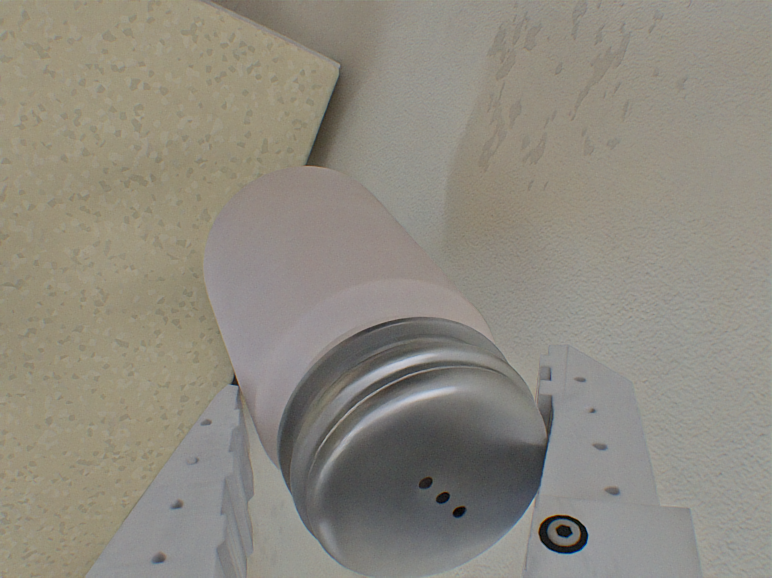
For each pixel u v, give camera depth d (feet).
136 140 0.704
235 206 0.490
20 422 0.723
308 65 0.811
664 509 0.190
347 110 0.880
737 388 0.423
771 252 0.419
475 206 0.660
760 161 0.434
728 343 0.435
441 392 0.243
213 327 0.864
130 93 0.679
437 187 0.710
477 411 0.250
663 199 0.496
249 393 0.327
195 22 0.694
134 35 0.655
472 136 0.681
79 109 0.647
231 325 0.383
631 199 0.520
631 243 0.514
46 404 0.740
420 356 0.257
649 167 0.511
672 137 0.497
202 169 0.772
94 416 0.791
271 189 0.475
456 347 0.264
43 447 0.755
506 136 0.643
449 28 0.743
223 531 0.235
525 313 0.587
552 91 0.605
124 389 0.807
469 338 0.296
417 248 0.392
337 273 0.324
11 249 0.651
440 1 0.766
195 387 0.879
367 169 0.817
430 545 0.271
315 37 0.998
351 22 0.921
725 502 0.412
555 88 0.603
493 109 0.664
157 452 0.874
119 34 0.644
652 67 0.520
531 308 0.583
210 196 0.793
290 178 0.490
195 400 0.886
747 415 0.413
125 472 0.850
